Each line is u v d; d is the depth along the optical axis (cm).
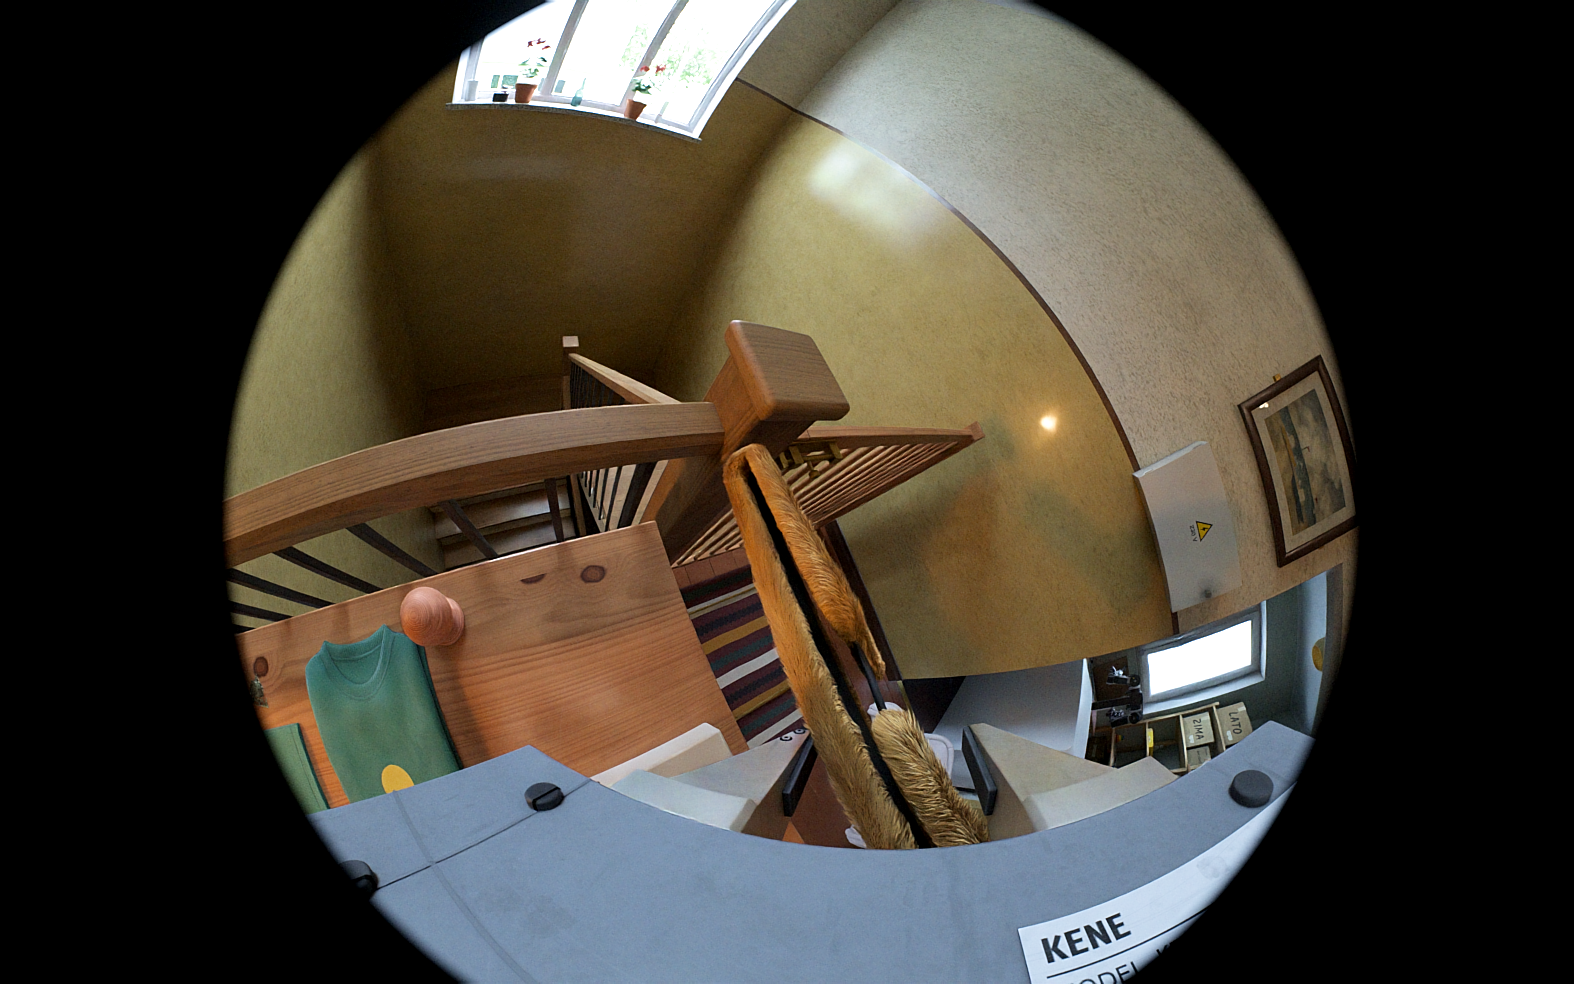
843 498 115.4
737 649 118.7
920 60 45.7
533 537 239.9
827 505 121.6
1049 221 58.4
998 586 108.3
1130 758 159.1
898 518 137.7
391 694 14.5
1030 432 89.4
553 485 26.9
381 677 14.3
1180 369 44.8
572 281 172.8
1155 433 56.8
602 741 28.9
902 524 136.7
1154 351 50.0
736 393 28.2
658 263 197.3
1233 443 35.3
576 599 33.7
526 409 221.3
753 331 25.5
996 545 106.7
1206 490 41.3
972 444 106.3
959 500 114.9
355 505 9.5
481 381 198.2
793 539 12.1
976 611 116.8
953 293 94.6
